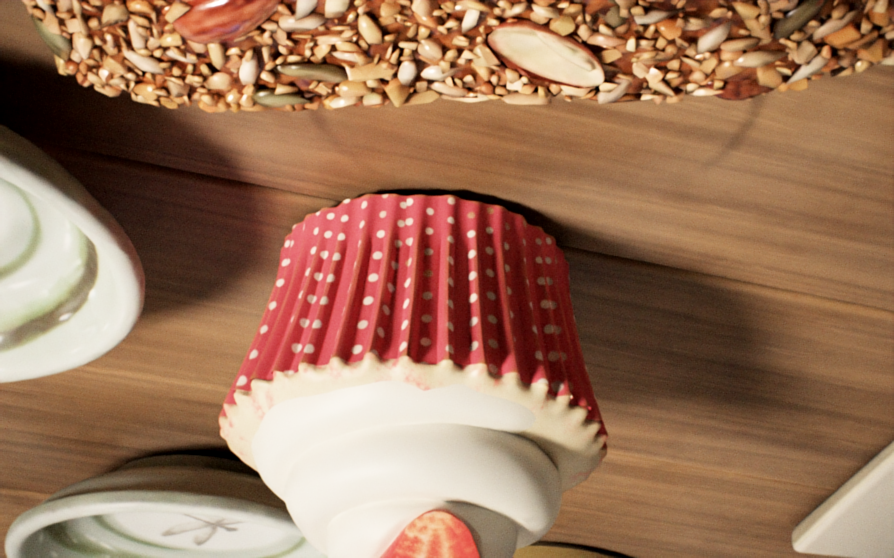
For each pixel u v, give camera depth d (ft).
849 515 1.296
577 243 0.974
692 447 1.242
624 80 0.696
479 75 0.701
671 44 0.672
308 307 0.894
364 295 0.880
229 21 0.658
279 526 1.217
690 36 0.672
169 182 0.933
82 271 0.944
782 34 0.662
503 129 0.868
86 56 0.705
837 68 0.696
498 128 0.868
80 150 0.914
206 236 0.987
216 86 0.705
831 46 0.685
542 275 0.922
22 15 0.800
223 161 0.912
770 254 0.973
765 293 1.016
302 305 0.893
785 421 1.189
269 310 0.941
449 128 0.870
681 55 0.683
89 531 1.376
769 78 0.690
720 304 1.032
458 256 0.897
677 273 1.001
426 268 0.888
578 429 0.892
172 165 0.918
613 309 1.045
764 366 1.109
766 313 1.039
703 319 1.051
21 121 0.886
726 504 1.349
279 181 0.928
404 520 0.857
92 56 0.716
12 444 1.311
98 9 0.679
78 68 0.728
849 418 1.179
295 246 0.948
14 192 0.897
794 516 1.366
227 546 1.413
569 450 0.902
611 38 0.666
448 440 0.851
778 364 1.105
